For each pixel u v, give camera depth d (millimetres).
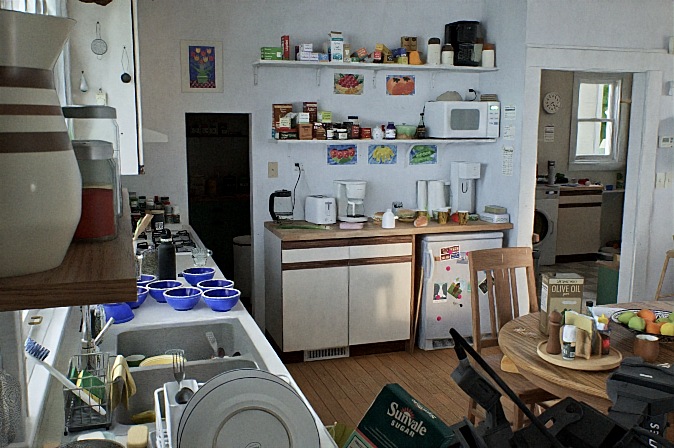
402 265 4565
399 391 748
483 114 4841
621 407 976
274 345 4647
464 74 5131
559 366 2426
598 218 7738
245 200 6586
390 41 4904
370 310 4542
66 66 2970
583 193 7634
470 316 4770
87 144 640
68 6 3058
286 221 4656
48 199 507
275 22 4622
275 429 1215
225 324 2381
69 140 542
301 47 4479
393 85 4961
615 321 2767
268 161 4757
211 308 2515
